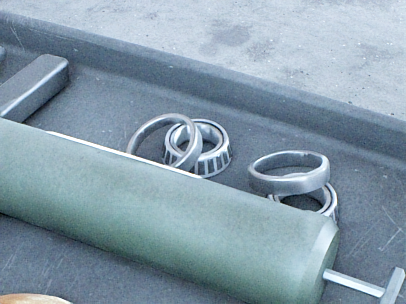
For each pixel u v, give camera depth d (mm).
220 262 391
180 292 433
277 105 500
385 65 1866
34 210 439
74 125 534
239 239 384
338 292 422
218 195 398
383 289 381
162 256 409
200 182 408
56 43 571
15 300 370
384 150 477
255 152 499
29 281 449
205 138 506
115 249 428
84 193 419
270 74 1880
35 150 435
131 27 2071
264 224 383
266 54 1935
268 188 449
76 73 573
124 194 410
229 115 524
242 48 1961
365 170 479
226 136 487
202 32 2024
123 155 431
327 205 443
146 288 437
